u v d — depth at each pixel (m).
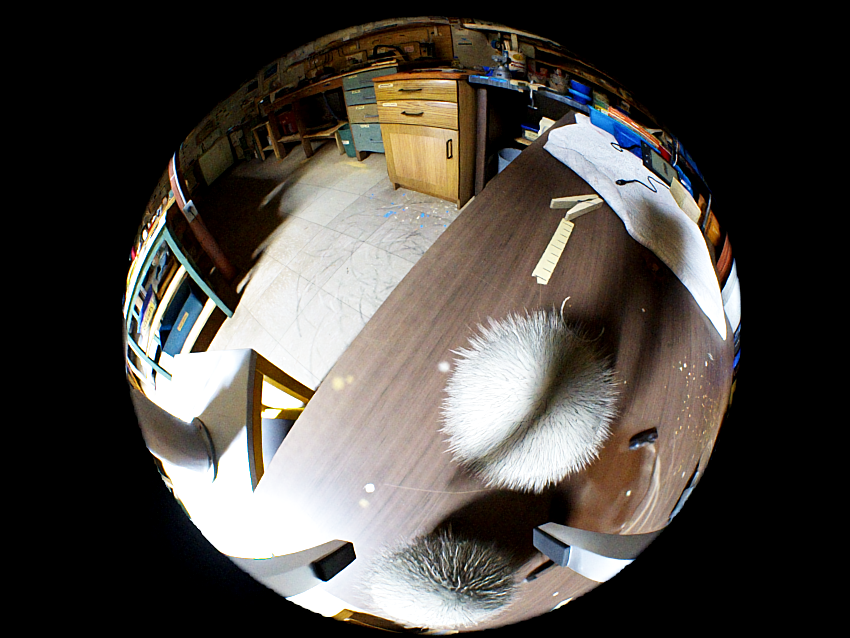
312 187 1.552
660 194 0.256
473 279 0.177
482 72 0.736
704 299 0.152
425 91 0.721
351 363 0.154
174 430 0.162
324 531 0.104
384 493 0.118
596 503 0.100
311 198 1.476
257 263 1.237
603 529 0.087
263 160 2.184
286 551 0.089
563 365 0.082
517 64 0.581
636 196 0.234
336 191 1.477
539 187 0.229
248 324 1.051
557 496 0.109
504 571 0.060
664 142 0.366
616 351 0.146
